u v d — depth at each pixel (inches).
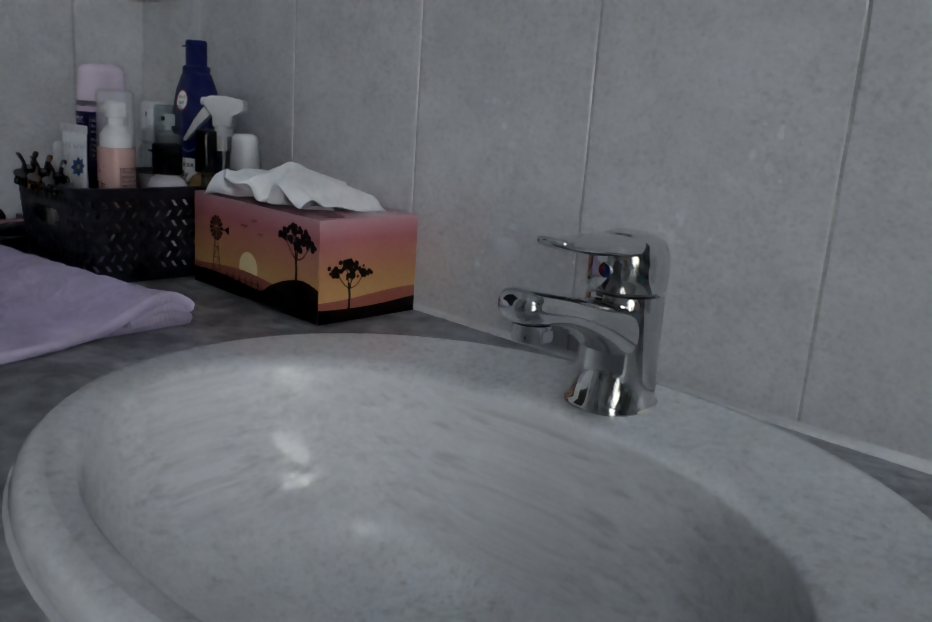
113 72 36.63
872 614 13.79
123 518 20.38
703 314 25.17
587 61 26.85
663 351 26.27
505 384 23.63
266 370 24.21
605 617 20.02
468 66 30.33
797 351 23.34
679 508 18.98
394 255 32.30
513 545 22.37
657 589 19.21
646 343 21.74
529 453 22.42
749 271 24.01
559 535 21.63
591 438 21.14
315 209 31.34
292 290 31.21
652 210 25.91
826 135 22.09
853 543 16.07
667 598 18.91
